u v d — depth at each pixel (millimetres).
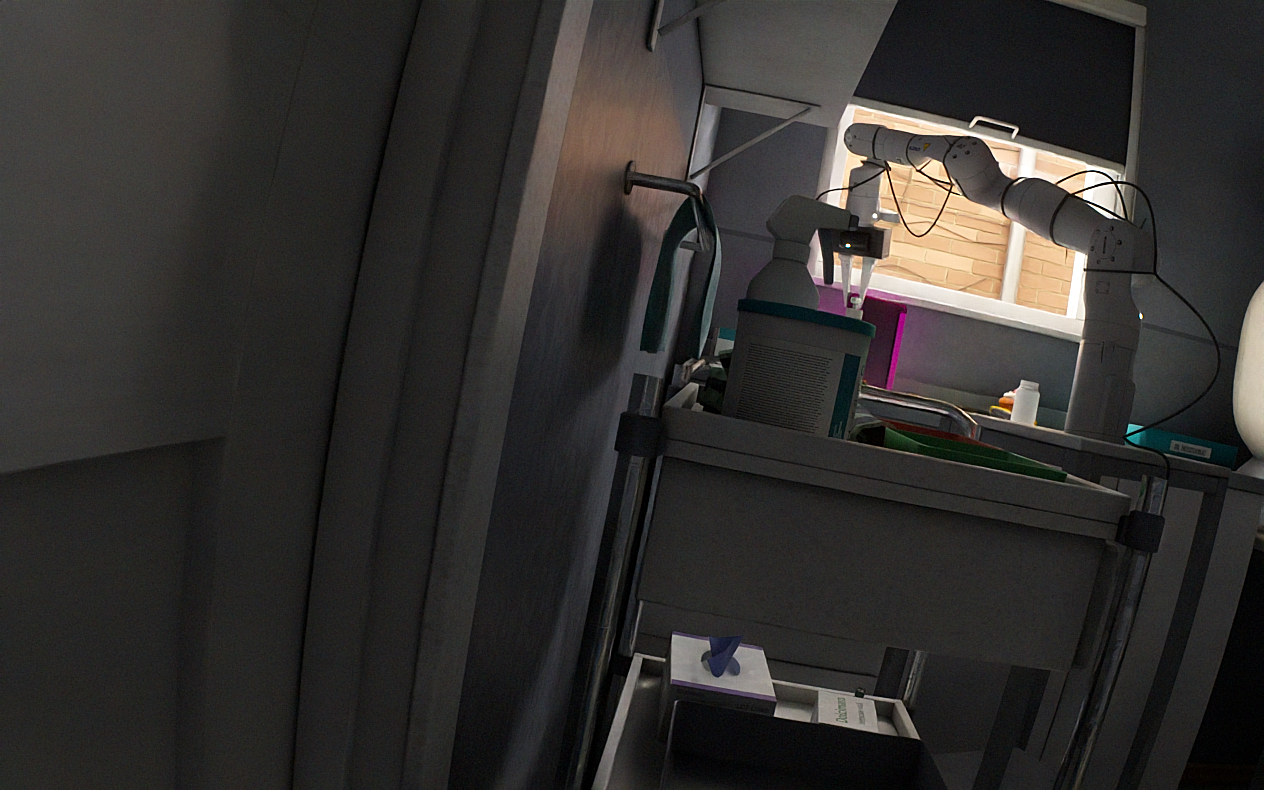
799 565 660
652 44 777
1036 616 644
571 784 645
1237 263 2045
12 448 206
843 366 685
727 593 665
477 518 458
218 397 318
